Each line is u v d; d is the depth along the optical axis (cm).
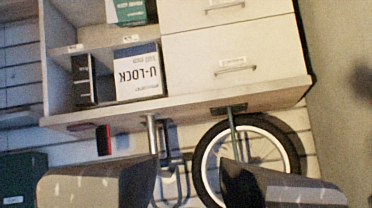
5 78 178.0
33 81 176.0
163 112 135.9
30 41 180.4
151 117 135.9
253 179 14.9
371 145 94.6
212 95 126.2
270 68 127.0
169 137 162.9
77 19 169.1
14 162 154.3
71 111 155.9
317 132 147.0
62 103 148.2
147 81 138.2
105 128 141.5
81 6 158.6
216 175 157.3
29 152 154.5
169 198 158.8
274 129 139.9
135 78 139.2
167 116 143.7
